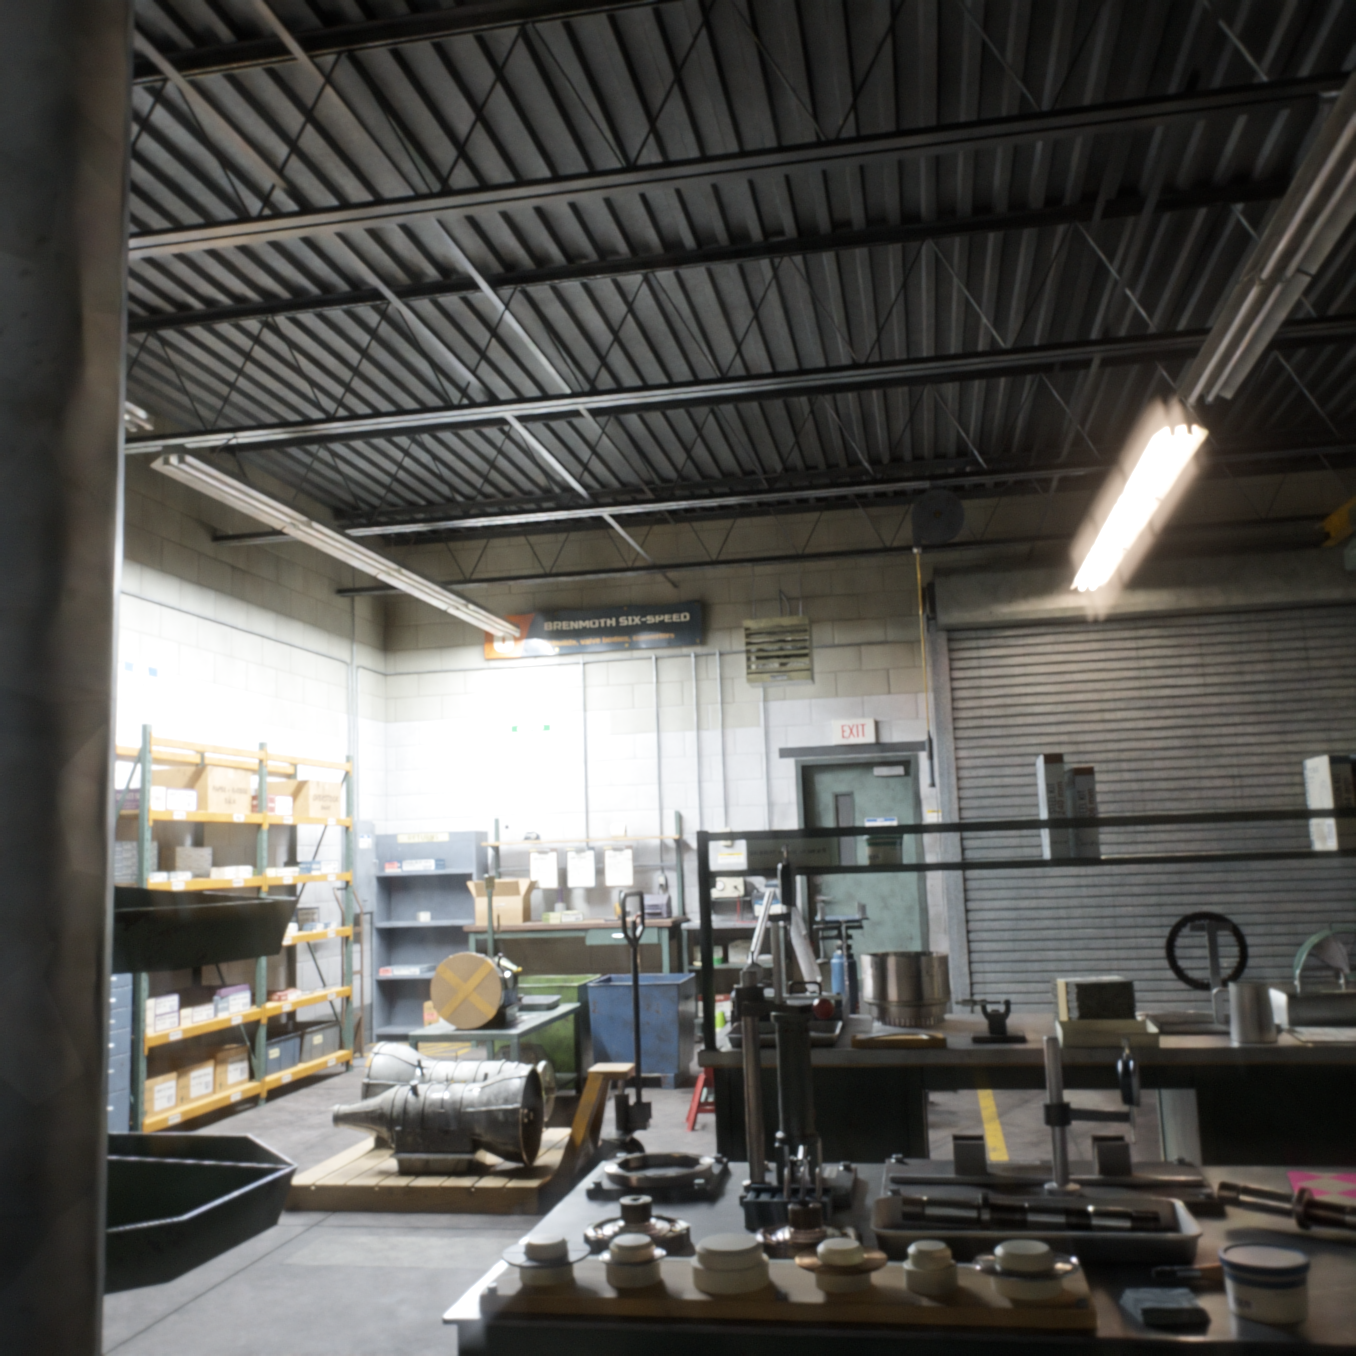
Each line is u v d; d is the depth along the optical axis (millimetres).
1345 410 8745
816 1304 1332
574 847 10239
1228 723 9679
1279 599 9384
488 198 4180
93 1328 142
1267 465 9853
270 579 9161
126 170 163
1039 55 4690
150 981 7476
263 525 9111
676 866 10309
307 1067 8278
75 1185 141
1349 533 8590
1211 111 3827
